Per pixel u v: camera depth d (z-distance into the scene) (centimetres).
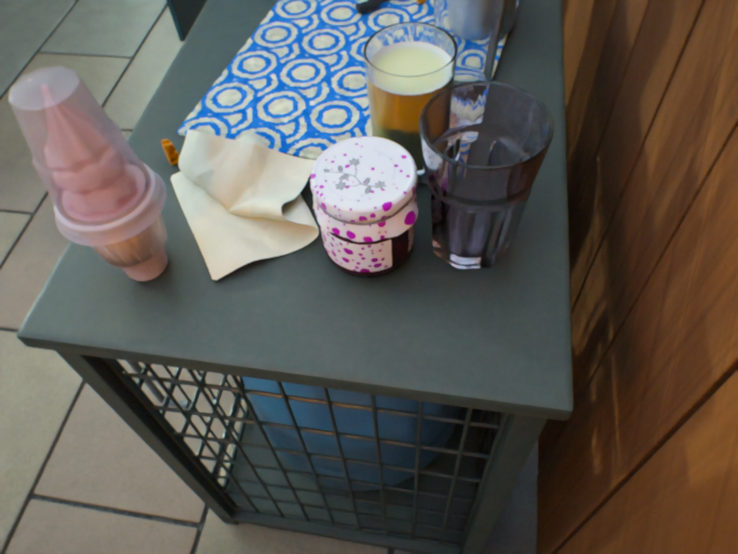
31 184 145.7
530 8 68.1
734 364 35.3
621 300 59.4
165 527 97.6
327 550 94.2
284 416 70.7
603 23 82.1
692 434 39.8
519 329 44.3
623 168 63.8
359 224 41.4
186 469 74.2
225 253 48.9
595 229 73.6
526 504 96.4
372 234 42.1
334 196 41.2
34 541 97.5
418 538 89.0
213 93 61.8
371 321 45.5
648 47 59.5
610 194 68.1
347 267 46.2
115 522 98.5
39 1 194.8
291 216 48.5
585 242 78.5
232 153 52.1
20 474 104.1
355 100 59.9
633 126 61.7
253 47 66.1
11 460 105.7
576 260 82.9
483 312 45.3
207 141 52.0
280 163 53.2
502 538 93.7
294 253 49.7
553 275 46.9
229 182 51.8
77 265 50.2
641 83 60.5
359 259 44.8
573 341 79.5
